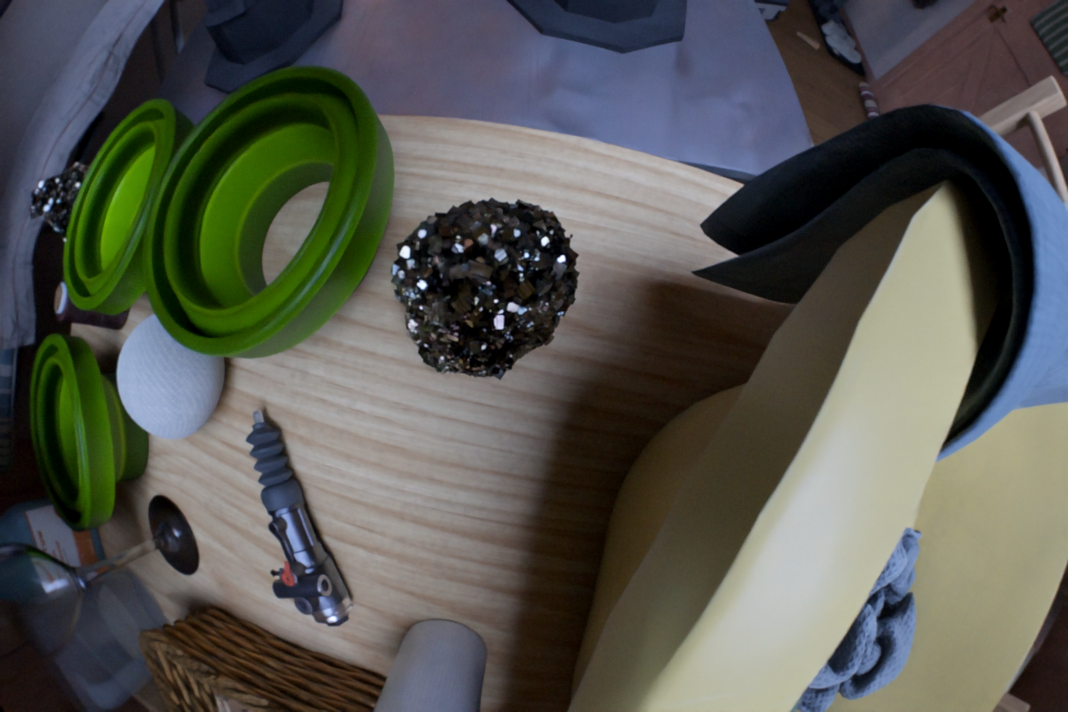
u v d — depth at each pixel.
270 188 0.139
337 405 0.154
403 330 0.160
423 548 0.153
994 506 0.114
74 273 0.082
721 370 0.173
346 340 0.157
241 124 0.100
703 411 0.127
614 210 0.173
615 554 0.124
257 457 0.131
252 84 0.094
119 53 0.128
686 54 0.304
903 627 0.127
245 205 0.131
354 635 0.144
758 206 0.083
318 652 0.140
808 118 1.233
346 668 0.137
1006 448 0.113
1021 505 0.093
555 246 0.099
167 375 0.099
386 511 0.153
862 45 1.290
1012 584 0.076
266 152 0.123
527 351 0.160
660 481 0.106
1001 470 0.115
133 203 0.118
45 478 0.063
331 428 0.153
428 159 0.166
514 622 0.154
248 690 0.081
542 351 0.165
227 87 0.244
